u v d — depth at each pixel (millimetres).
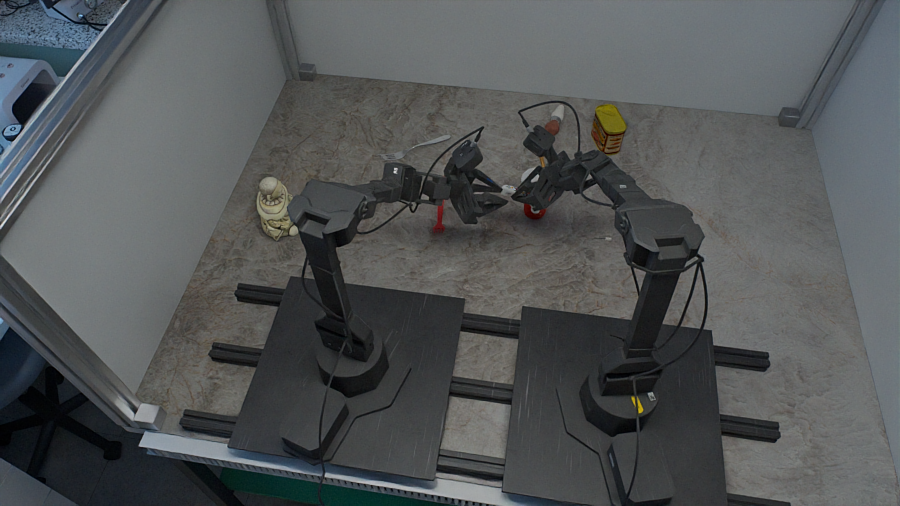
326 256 938
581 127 1702
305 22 1721
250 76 1607
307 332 1305
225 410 1246
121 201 1152
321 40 1759
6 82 1676
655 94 1722
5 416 2039
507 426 1218
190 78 1331
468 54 1718
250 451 1165
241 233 1508
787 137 1668
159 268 1302
